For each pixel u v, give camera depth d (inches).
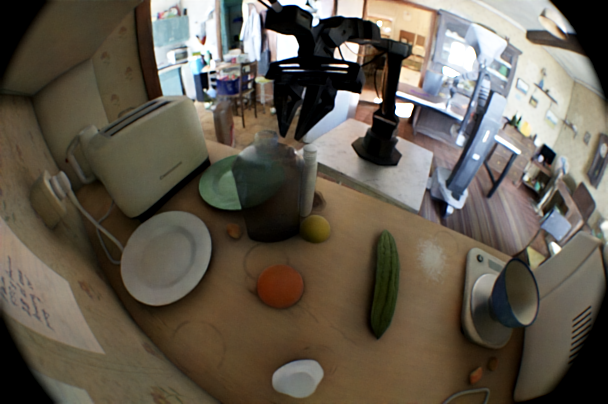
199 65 110.20
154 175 12.73
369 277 11.45
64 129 11.10
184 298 9.75
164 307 9.08
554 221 20.44
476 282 9.51
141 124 10.41
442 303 9.71
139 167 11.25
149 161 11.92
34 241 2.54
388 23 194.46
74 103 11.16
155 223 12.71
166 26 86.60
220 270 11.40
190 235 12.53
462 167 48.27
